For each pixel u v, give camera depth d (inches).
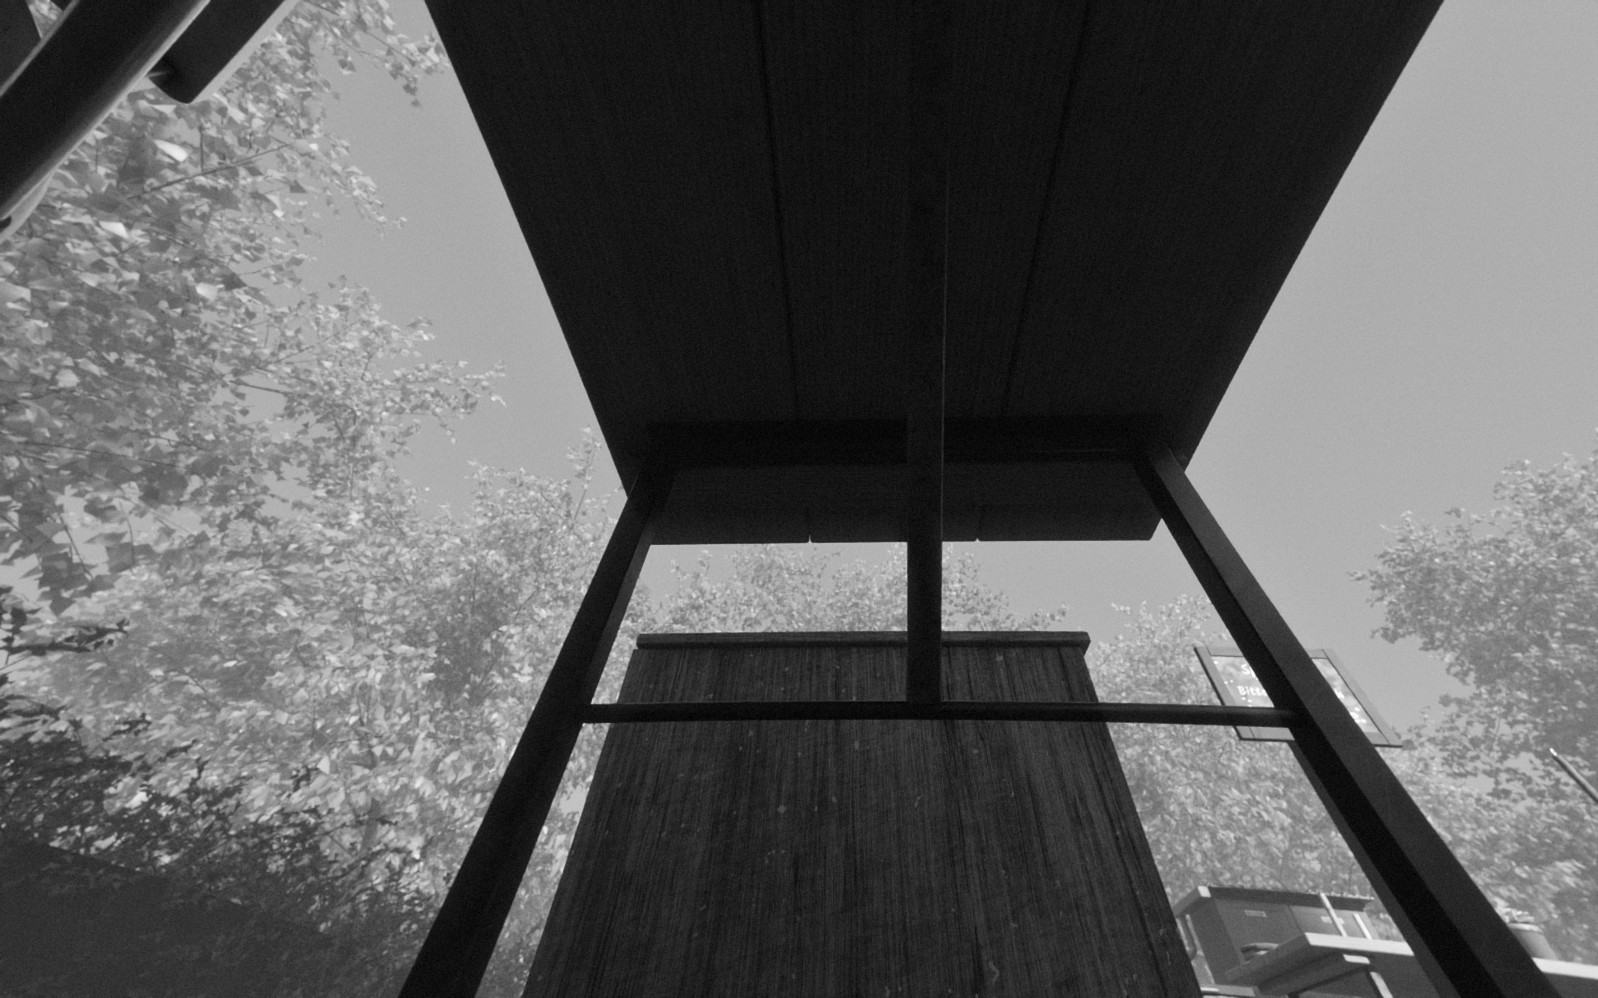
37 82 15.55
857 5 14.75
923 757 32.41
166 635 595.77
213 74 24.69
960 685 35.33
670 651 37.48
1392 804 13.80
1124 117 16.29
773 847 29.57
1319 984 81.62
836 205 17.71
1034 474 23.62
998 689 35.11
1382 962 76.05
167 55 24.41
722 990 26.00
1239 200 17.70
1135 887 28.14
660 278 19.26
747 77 15.69
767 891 28.33
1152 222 18.06
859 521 26.87
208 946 114.12
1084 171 17.12
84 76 15.42
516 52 15.51
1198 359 21.16
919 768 32.01
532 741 15.03
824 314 20.03
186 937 118.57
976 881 28.42
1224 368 21.41
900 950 26.72
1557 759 93.31
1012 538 27.55
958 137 16.54
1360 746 14.61
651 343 20.84
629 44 15.32
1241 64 15.62
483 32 15.29
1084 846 29.40
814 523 26.98
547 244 18.62
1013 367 21.45
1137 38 15.22
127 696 560.97
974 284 19.30
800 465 23.50
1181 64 15.58
